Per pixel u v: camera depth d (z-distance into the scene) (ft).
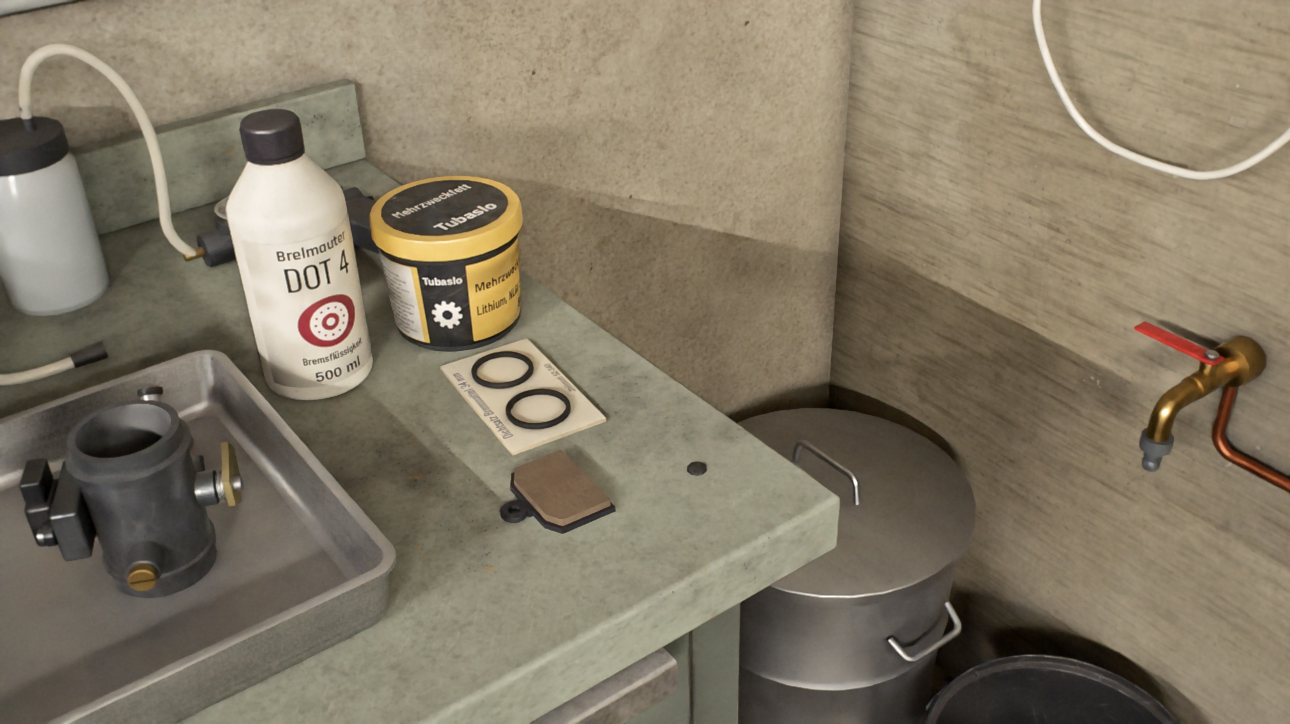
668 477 2.384
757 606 4.424
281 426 2.331
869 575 4.282
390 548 2.039
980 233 4.568
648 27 4.147
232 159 3.413
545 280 4.350
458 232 2.622
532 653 2.016
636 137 4.320
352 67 3.572
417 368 2.723
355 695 1.952
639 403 2.591
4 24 2.986
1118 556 4.574
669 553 2.206
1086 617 4.817
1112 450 4.422
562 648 2.028
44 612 2.109
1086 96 3.997
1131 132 3.910
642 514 2.296
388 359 2.756
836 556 4.331
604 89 4.147
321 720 1.912
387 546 2.043
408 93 3.716
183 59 3.276
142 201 3.313
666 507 2.311
